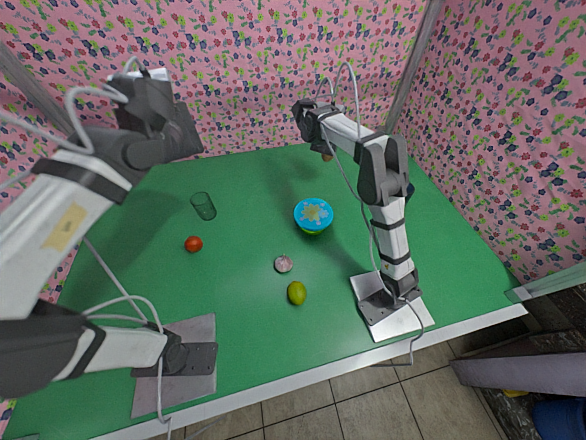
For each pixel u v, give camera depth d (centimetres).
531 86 55.9
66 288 65.5
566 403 94.6
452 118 79.4
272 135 102.6
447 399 118.7
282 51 77.0
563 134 51.9
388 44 83.8
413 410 115.9
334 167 99.5
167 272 68.8
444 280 68.1
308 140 62.1
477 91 69.1
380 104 103.9
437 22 77.7
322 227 70.5
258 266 70.3
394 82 96.8
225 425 111.7
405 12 76.9
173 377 51.8
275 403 117.0
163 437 108.9
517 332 138.7
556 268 58.3
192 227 79.1
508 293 64.5
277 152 105.7
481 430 111.5
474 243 76.2
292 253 73.2
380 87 97.0
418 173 97.6
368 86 95.2
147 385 50.9
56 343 23.2
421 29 81.2
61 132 76.2
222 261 71.3
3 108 59.6
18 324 19.7
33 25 58.2
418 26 81.3
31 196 21.9
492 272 69.8
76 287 65.7
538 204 59.4
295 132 104.4
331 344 57.4
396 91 100.0
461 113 75.7
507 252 69.9
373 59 86.8
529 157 59.3
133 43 65.8
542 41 52.3
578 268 51.2
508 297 64.7
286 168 98.8
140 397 49.6
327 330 59.4
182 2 61.7
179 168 98.2
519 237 65.6
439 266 70.9
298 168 98.9
